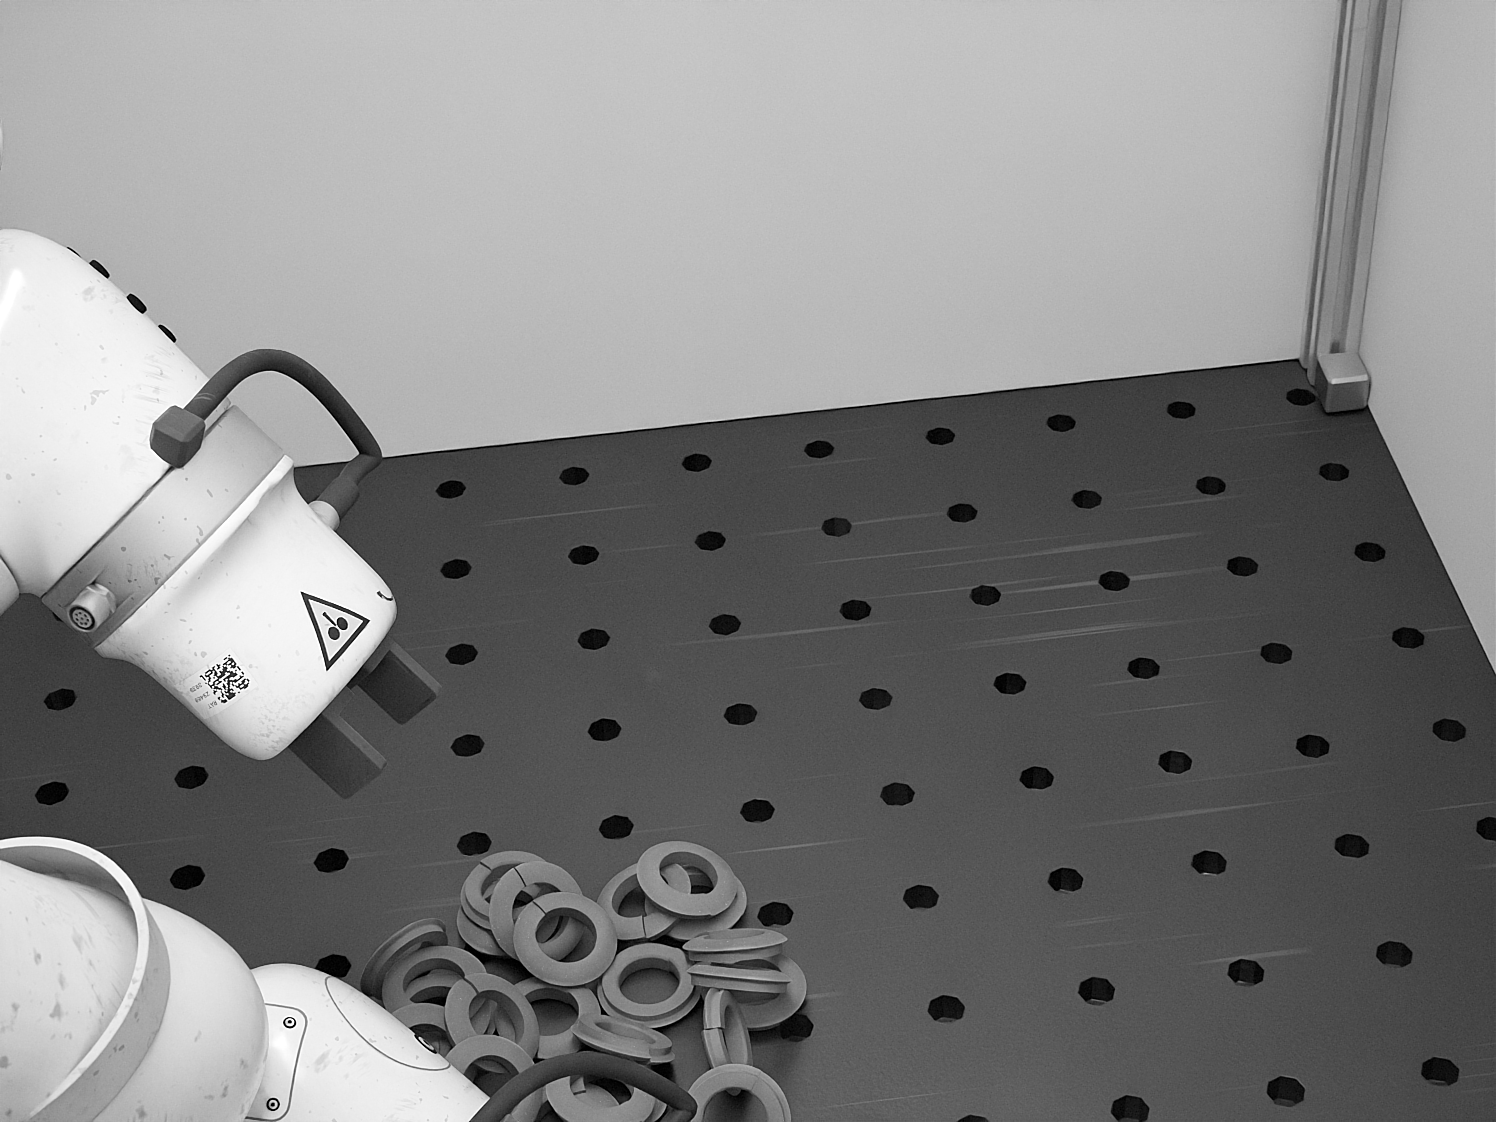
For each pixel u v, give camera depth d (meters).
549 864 0.988
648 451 1.200
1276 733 1.056
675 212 1.141
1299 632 1.097
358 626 0.797
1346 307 1.191
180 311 1.143
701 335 1.182
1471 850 1.007
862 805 1.037
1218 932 0.983
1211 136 1.149
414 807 1.046
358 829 1.038
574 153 1.118
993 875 1.008
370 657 0.815
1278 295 1.205
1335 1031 0.948
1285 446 1.184
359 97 1.090
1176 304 1.202
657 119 1.112
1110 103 1.133
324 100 1.089
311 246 1.131
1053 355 1.212
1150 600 1.115
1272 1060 0.940
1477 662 1.080
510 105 1.100
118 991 0.667
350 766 0.801
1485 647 1.082
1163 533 1.145
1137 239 1.178
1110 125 1.140
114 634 0.779
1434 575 1.119
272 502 0.795
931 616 1.113
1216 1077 0.935
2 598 0.770
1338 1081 0.932
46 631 1.129
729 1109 0.934
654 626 1.116
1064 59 1.117
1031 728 1.063
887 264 1.170
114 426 0.763
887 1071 0.943
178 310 1.143
